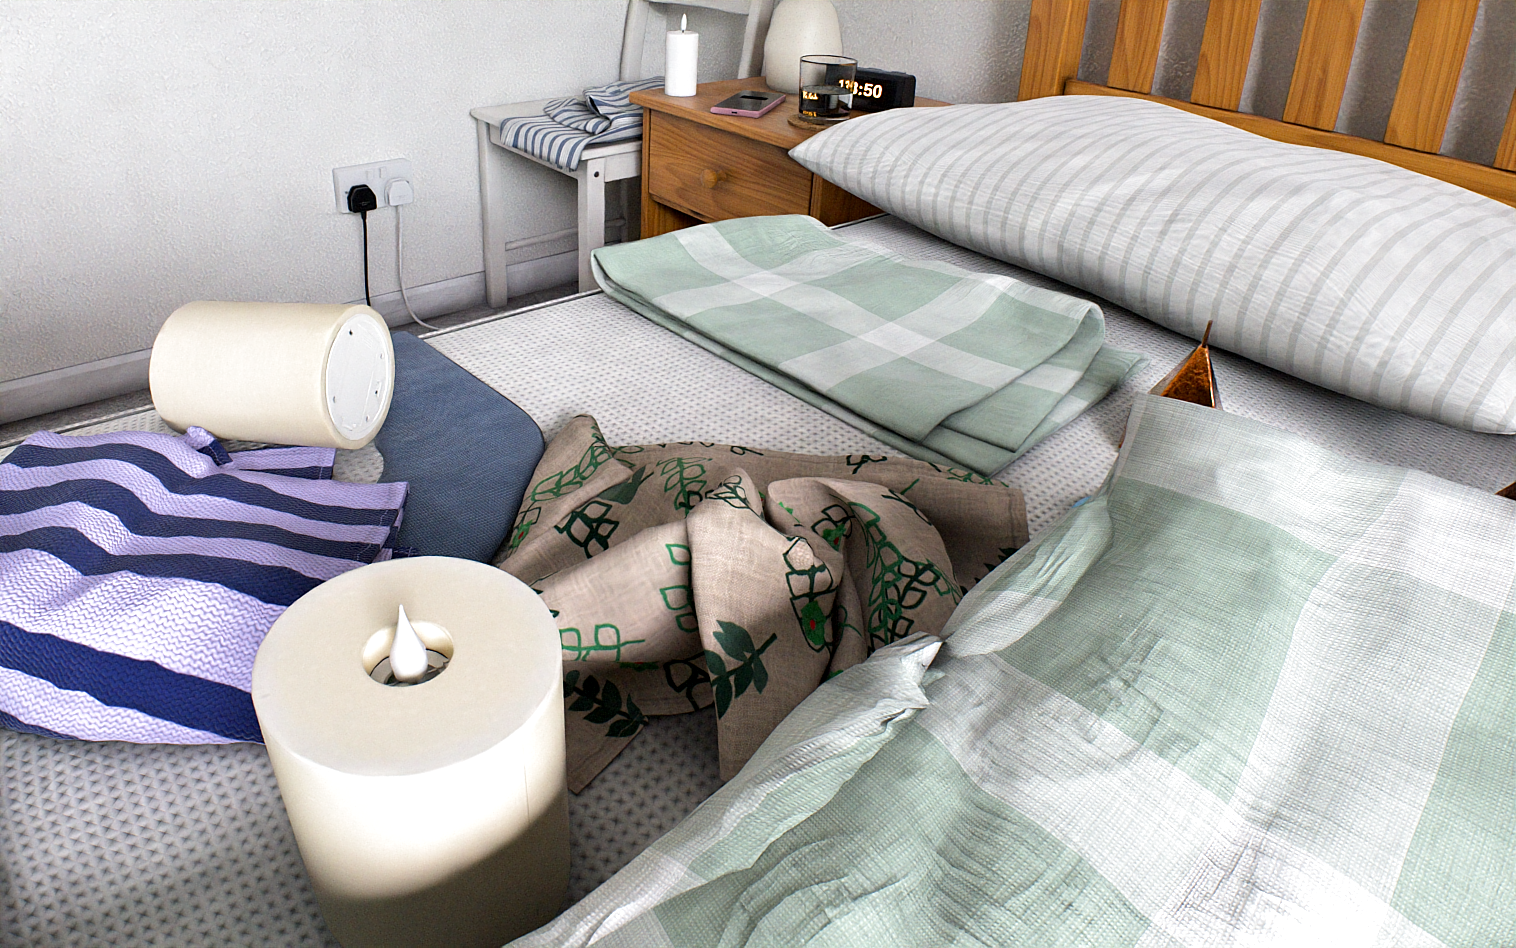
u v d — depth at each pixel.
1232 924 0.165
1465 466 0.525
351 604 0.270
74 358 1.476
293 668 0.243
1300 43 0.986
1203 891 0.174
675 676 0.372
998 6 1.360
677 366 0.658
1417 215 0.616
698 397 0.618
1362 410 0.598
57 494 0.414
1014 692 0.233
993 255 0.830
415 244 1.814
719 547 0.339
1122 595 0.254
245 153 1.554
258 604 0.365
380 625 0.262
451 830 0.224
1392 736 0.196
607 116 1.566
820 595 0.353
